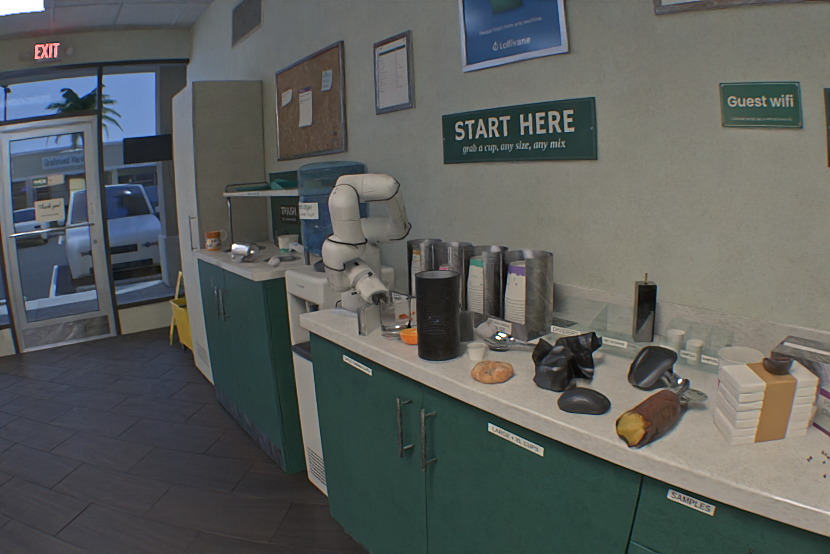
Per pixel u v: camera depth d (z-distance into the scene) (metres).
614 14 1.258
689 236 1.212
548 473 0.948
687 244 1.220
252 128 3.216
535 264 1.361
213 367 3.084
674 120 1.189
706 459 0.688
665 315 1.279
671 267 1.268
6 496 1.848
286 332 2.236
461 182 1.879
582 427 0.853
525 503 1.008
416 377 1.215
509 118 1.631
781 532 0.558
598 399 0.895
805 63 0.863
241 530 1.878
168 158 4.683
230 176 3.176
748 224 1.071
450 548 1.248
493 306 1.519
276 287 2.184
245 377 2.553
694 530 0.688
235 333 2.568
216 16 3.898
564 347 1.092
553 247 1.590
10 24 3.169
